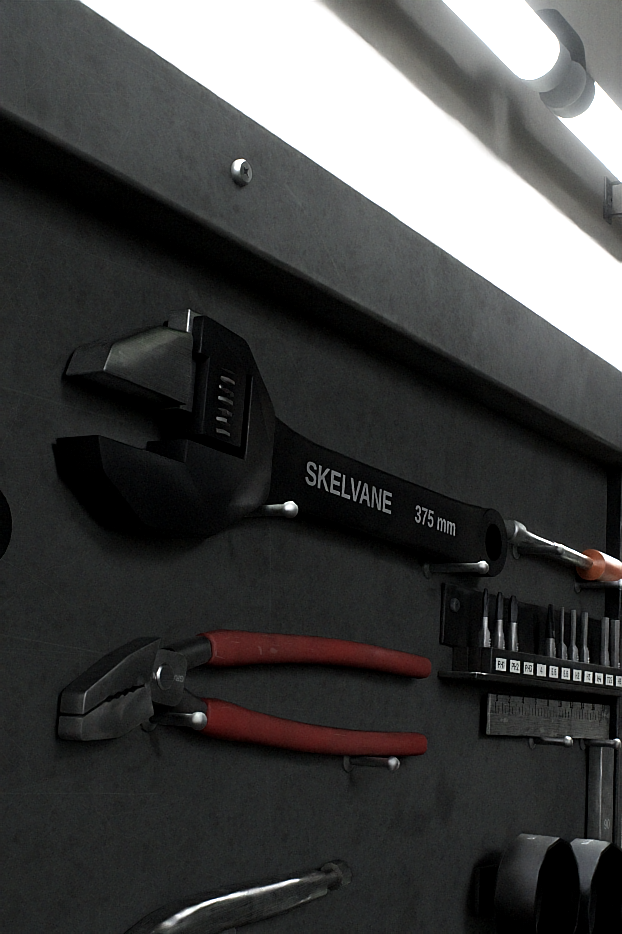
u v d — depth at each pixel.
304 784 0.647
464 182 0.877
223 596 0.600
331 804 0.667
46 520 0.508
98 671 0.515
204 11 0.646
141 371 0.523
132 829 0.541
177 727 0.568
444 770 0.769
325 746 0.638
